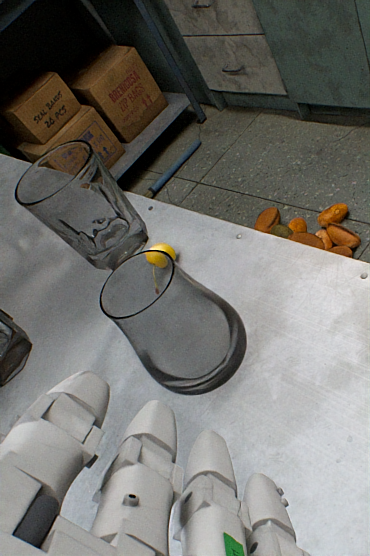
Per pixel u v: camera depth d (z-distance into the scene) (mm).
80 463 88
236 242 453
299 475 310
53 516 64
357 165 1756
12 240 614
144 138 2175
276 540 118
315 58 1699
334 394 331
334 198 1709
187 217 503
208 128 2285
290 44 1715
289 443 324
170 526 324
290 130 2028
